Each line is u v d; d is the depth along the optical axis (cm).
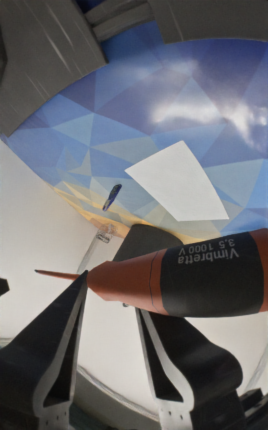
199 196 25.6
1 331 44.6
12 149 41.5
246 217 23.2
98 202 53.3
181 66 8.6
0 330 44.2
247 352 34.8
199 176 21.3
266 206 17.9
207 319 52.7
